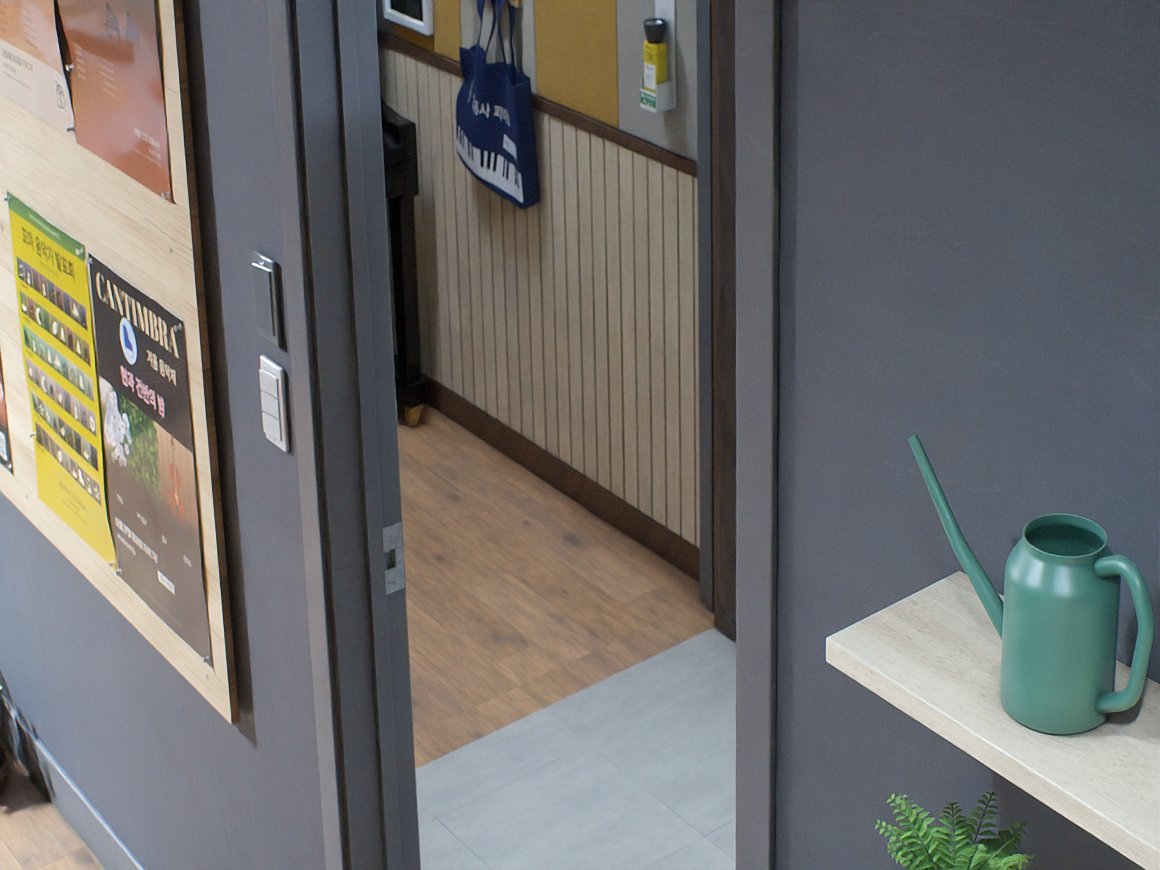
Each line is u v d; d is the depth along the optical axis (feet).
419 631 18.511
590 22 18.755
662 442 19.109
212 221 11.954
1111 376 6.644
